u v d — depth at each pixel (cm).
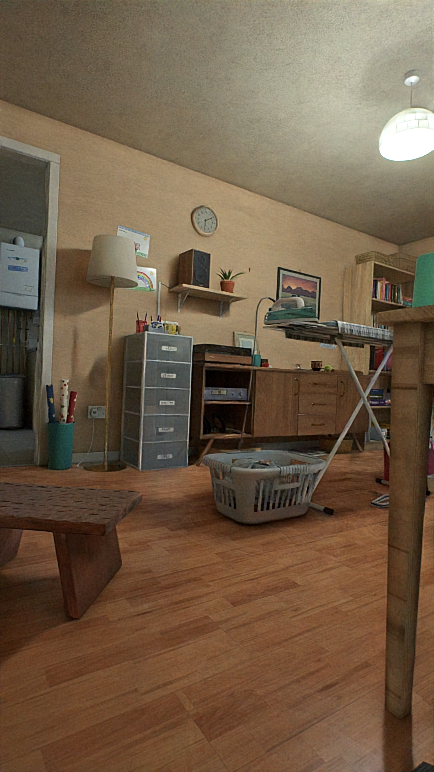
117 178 298.0
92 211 289.0
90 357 291.1
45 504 112.9
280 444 388.9
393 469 76.7
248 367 309.2
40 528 101.8
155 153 309.1
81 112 265.3
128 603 109.7
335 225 423.3
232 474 172.7
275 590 120.0
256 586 121.9
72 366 284.6
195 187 333.1
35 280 471.8
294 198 372.9
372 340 228.7
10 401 448.2
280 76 227.3
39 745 66.4
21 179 359.1
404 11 185.5
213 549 147.9
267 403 321.8
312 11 187.4
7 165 336.2
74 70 229.4
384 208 385.6
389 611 76.9
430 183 336.2
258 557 142.6
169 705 75.7
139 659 87.8
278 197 372.3
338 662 89.6
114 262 261.9
